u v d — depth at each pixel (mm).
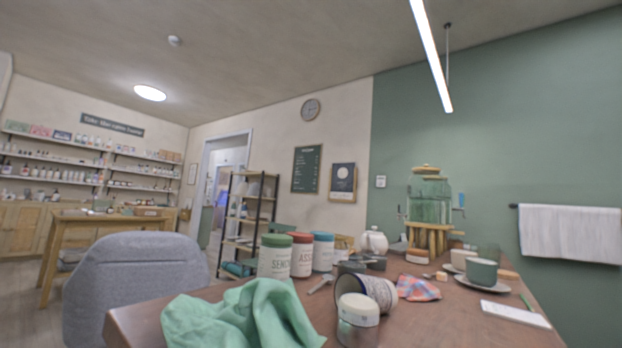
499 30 1755
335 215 2483
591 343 1311
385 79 2391
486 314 497
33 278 2555
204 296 454
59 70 3060
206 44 2245
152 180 4570
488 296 617
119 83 3276
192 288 1048
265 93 3157
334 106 2745
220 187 8759
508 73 1760
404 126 2185
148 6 1846
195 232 4403
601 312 1308
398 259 995
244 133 3814
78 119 3743
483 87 1845
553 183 1512
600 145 1415
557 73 1590
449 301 553
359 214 2315
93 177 3725
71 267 2211
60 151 3576
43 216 3180
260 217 3086
